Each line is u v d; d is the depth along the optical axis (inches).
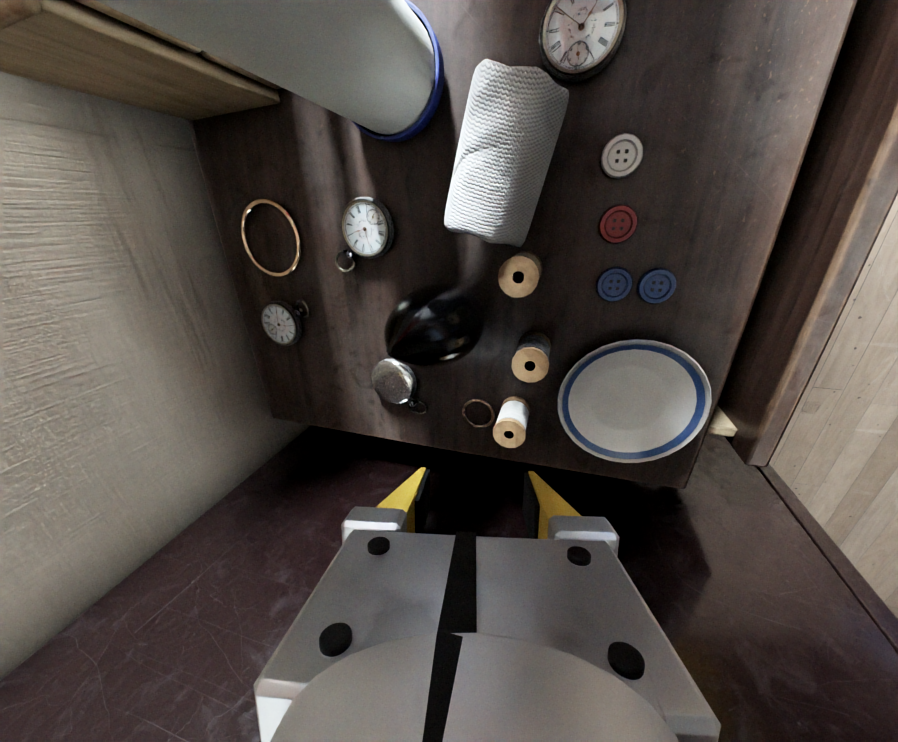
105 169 9.54
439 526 12.59
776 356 10.00
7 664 8.57
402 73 6.81
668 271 8.63
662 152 7.77
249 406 15.51
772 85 6.73
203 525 12.77
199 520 13.00
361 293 11.89
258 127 10.45
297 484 14.82
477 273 10.36
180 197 11.61
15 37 5.89
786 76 6.61
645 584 10.24
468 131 7.11
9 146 7.75
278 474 15.45
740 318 8.70
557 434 11.90
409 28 6.57
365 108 7.00
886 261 29.73
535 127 6.78
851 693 7.54
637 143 7.71
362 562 3.29
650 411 10.32
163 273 11.39
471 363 11.74
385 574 3.13
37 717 7.53
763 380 10.51
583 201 8.70
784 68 6.57
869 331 32.28
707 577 10.34
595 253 9.13
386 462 16.10
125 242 10.23
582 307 9.84
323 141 10.04
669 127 7.53
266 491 14.44
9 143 7.74
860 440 36.57
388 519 4.23
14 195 7.92
